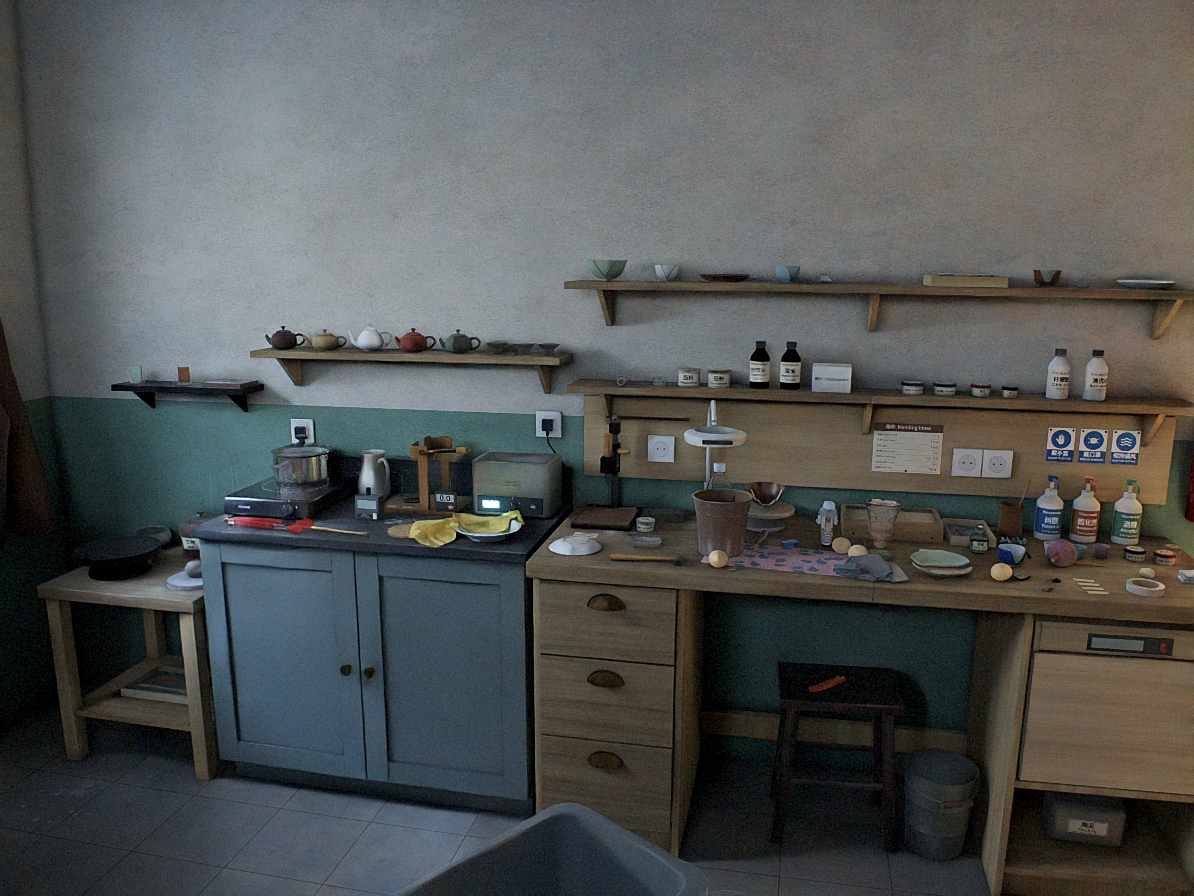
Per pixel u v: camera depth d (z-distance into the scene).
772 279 2.819
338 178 3.039
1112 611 2.202
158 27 3.067
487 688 2.698
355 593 2.719
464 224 2.982
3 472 3.067
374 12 2.909
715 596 3.049
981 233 2.673
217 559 2.794
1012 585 2.313
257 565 2.778
